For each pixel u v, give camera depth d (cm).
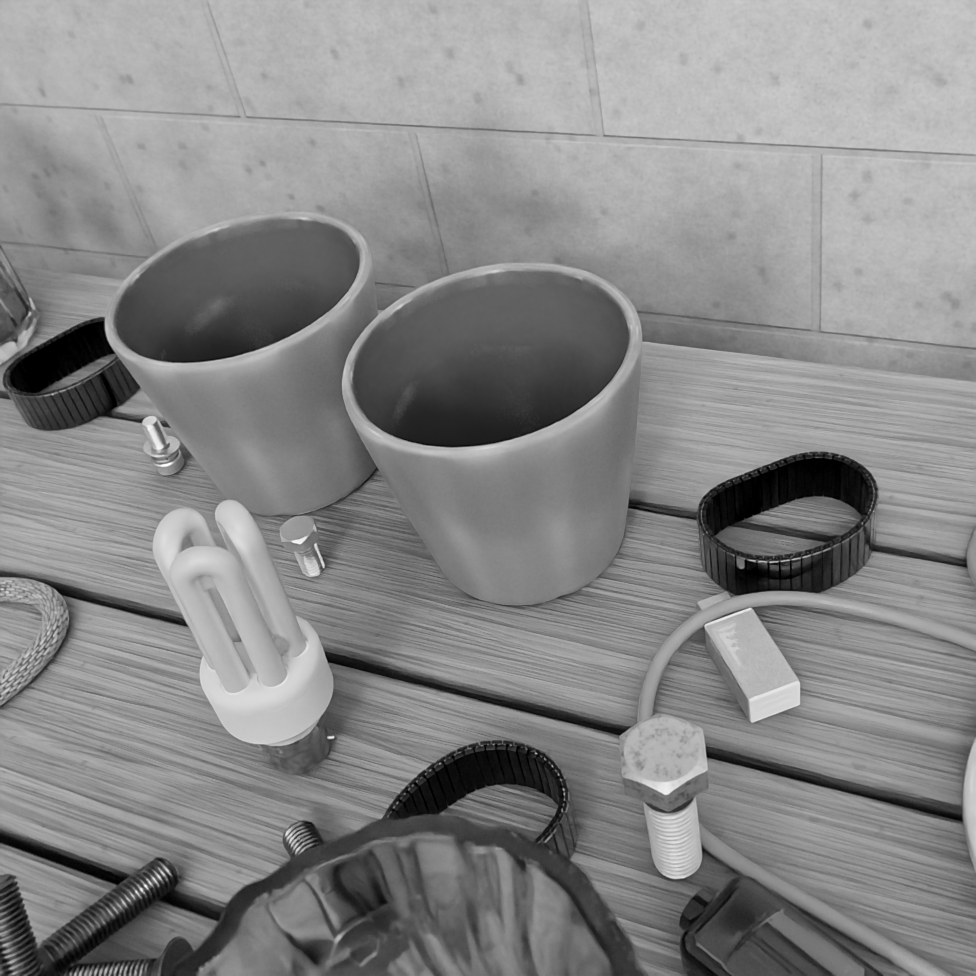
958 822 38.7
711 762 41.6
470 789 42.1
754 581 45.4
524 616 47.6
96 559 54.0
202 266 53.9
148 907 40.7
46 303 69.9
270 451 49.9
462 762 41.0
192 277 53.8
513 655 46.3
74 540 55.2
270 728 40.4
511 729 44.0
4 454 60.6
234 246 54.0
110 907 39.7
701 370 56.1
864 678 42.9
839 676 43.2
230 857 42.2
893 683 42.6
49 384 64.2
